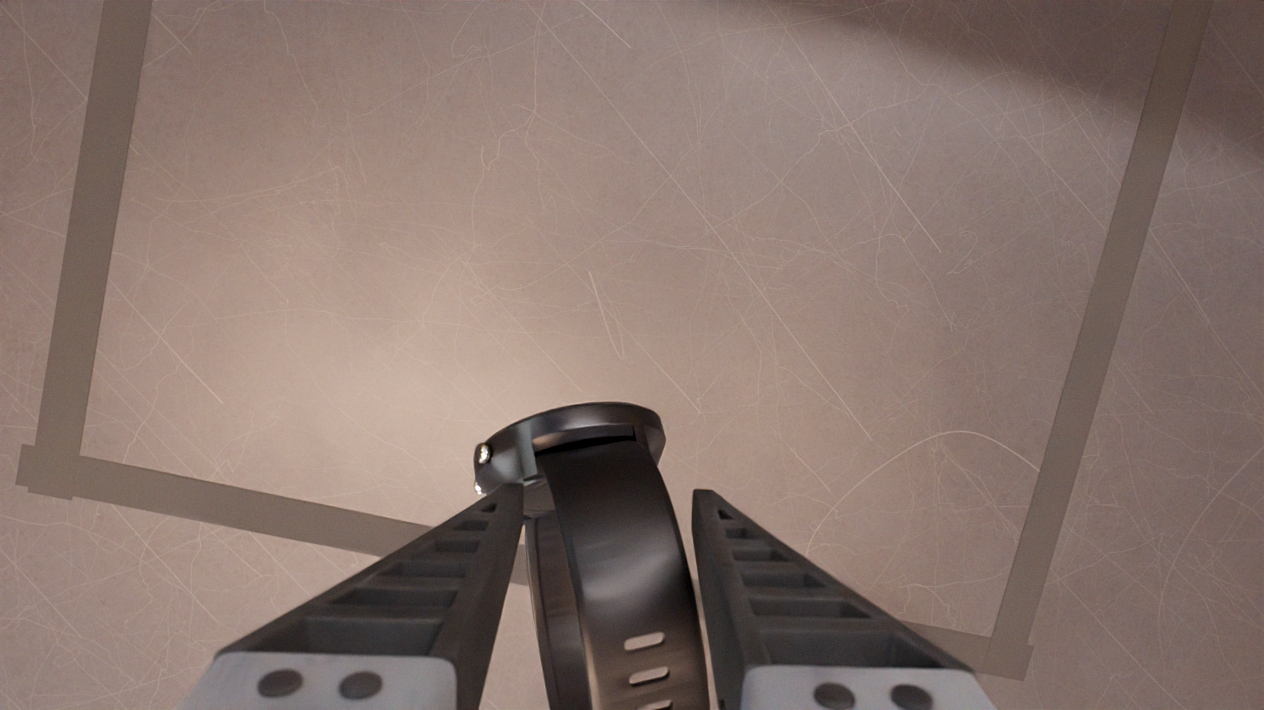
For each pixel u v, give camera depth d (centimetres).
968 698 9.2
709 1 41.6
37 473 41.5
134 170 40.3
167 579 42.7
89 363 41.1
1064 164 44.0
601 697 13.6
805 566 12.7
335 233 41.4
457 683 9.7
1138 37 43.6
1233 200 45.1
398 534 43.4
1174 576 47.4
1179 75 44.0
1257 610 48.1
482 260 42.1
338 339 42.0
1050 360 45.2
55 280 40.6
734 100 42.3
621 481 15.0
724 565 12.6
